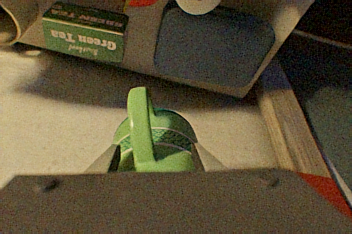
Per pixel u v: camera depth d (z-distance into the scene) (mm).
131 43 492
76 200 66
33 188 71
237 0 428
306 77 854
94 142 389
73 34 399
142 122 141
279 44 490
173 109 508
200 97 570
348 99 821
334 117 701
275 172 82
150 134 141
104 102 461
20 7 381
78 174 79
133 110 145
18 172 320
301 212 62
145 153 141
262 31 396
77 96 451
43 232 55
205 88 575
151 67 533
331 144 595
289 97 558
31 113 393
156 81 563
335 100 787
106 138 401
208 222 59
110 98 474
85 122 413
